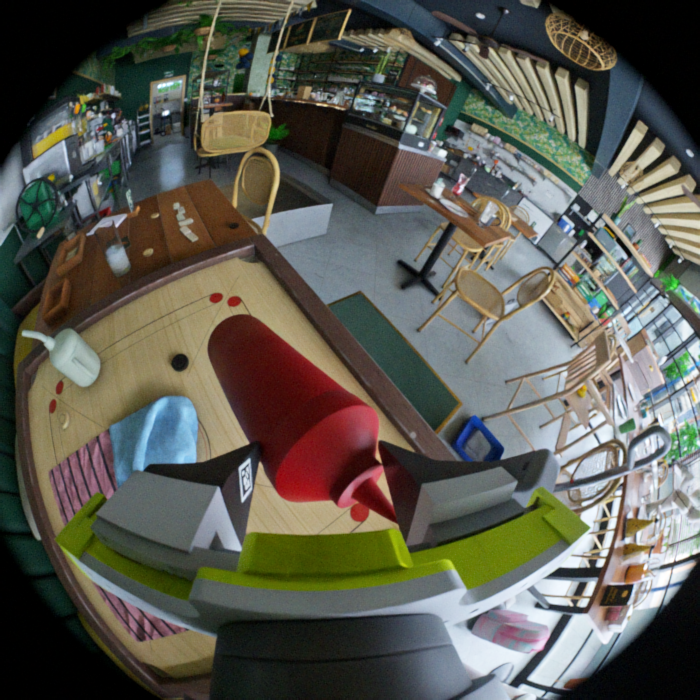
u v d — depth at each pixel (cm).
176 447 23.0
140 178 203.6
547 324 244.0
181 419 25.1
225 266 44.7
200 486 5.9
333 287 163.3
